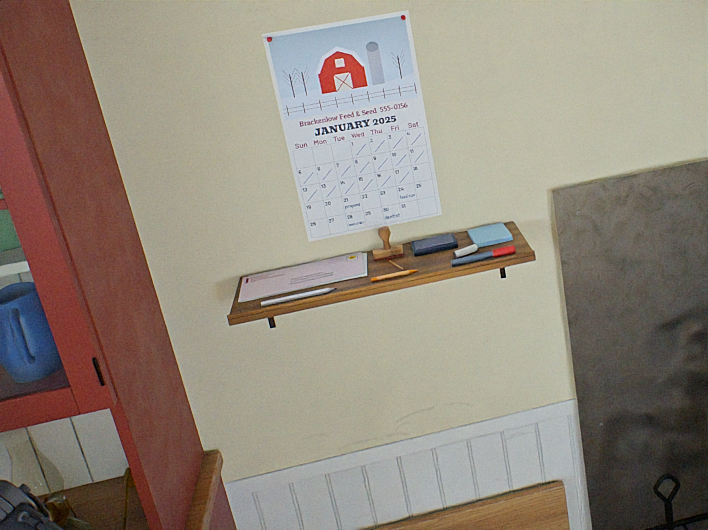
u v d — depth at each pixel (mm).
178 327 1480
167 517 1274
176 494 1339
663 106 1544
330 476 1636
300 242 1479
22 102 1028
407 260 1436
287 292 1376
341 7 1372
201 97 1370
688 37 1512
